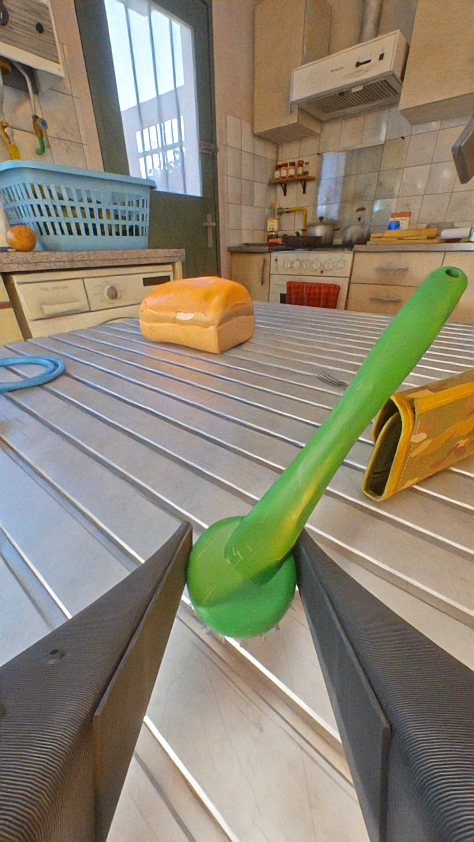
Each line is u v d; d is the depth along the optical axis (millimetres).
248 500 262
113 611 73
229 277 2375
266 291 2236
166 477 278
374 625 69
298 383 464
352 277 1845
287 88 1899
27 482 275
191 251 2035
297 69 1729
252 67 1970
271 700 151
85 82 1341
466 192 1824
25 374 513
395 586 187
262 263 2131
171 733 132
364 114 1973
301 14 1728
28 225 1011
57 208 977
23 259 872
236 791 118
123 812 115
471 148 146
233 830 111
